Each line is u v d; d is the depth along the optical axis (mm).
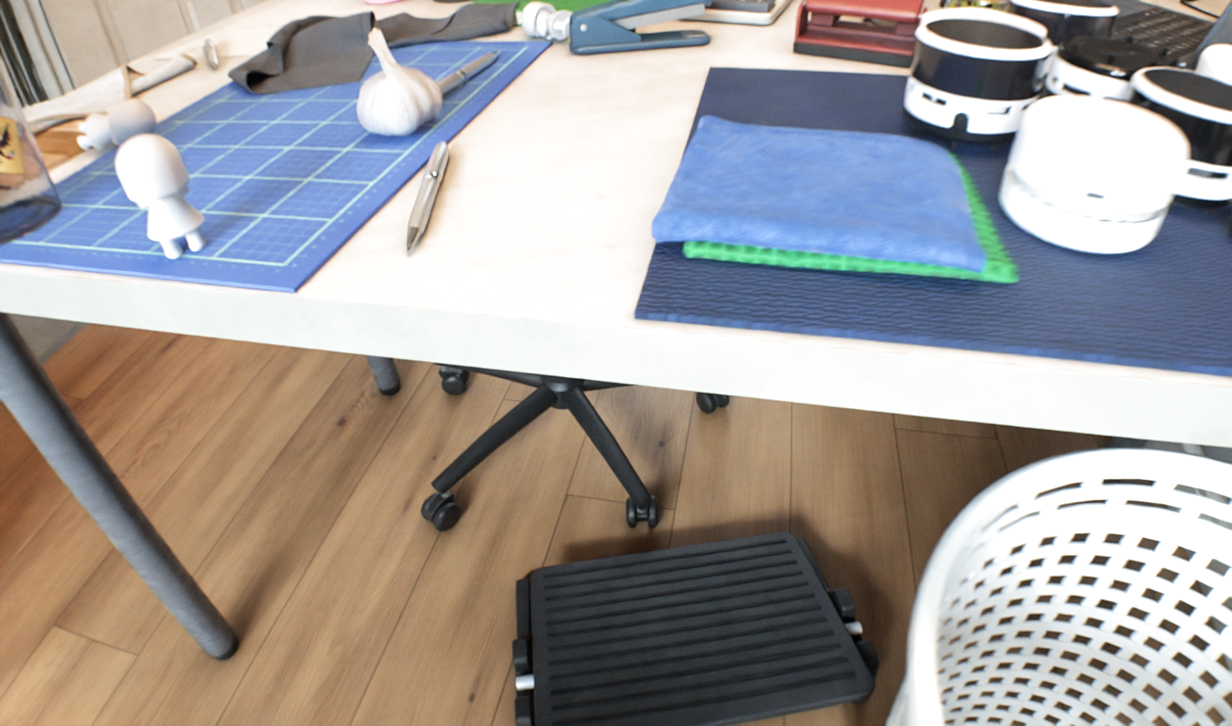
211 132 541
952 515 1092
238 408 1377
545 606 925
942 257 309
